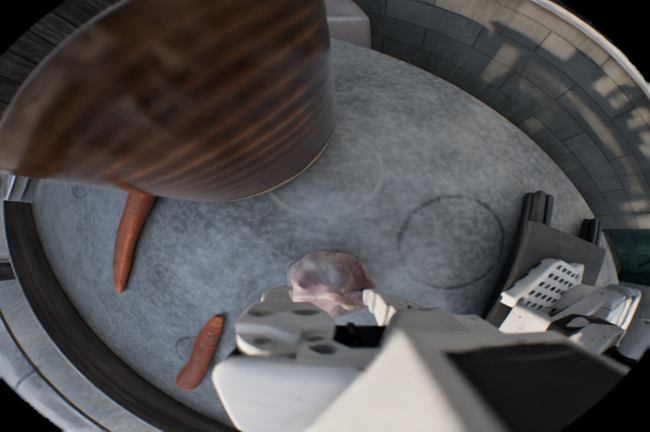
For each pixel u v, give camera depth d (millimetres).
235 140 68
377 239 156
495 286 140
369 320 152
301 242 163
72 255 205
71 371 831
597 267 93
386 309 80
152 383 179
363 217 158
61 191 219
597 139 415
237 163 86
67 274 208
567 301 79
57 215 218
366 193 159
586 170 626
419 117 157
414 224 153
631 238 457
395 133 159
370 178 159
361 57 167
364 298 111
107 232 192
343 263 126
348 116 164
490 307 130
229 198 138
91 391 758
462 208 149
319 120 102
